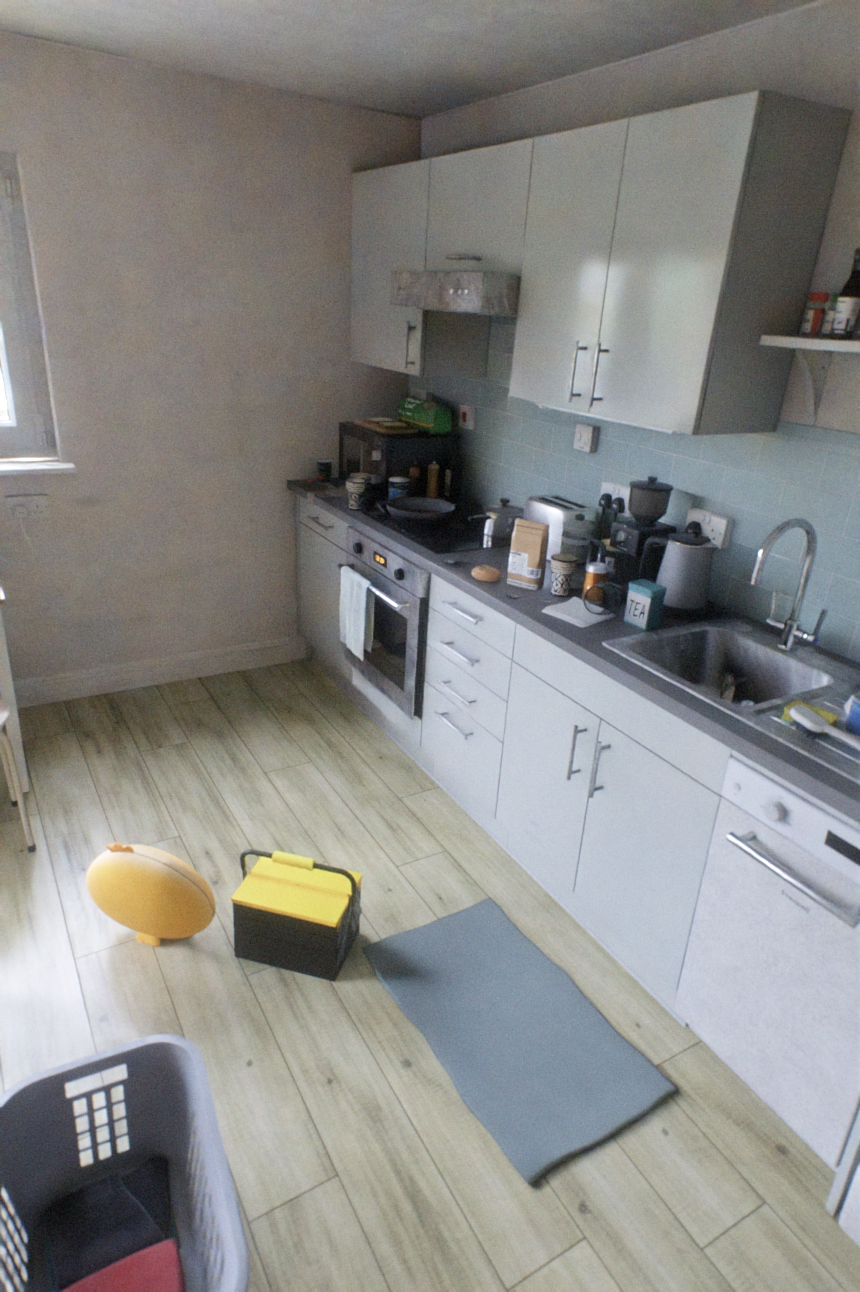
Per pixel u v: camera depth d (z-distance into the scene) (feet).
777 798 5.471
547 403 8.262
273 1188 5.568
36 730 10.849
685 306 6.621
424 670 9.699
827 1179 5.889
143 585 11.666
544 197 7.859
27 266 9.865
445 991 7.151
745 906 5.876
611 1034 6.830
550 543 8.915
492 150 8.426
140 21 8.026
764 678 7.124
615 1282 5.186
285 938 7.151
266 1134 5.905
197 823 9.183
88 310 10.083
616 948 7.632
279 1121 5.998
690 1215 5.586
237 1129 5.928
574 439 9.514
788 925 5.579
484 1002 7.068
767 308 6.646
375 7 7.106
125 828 9.031
